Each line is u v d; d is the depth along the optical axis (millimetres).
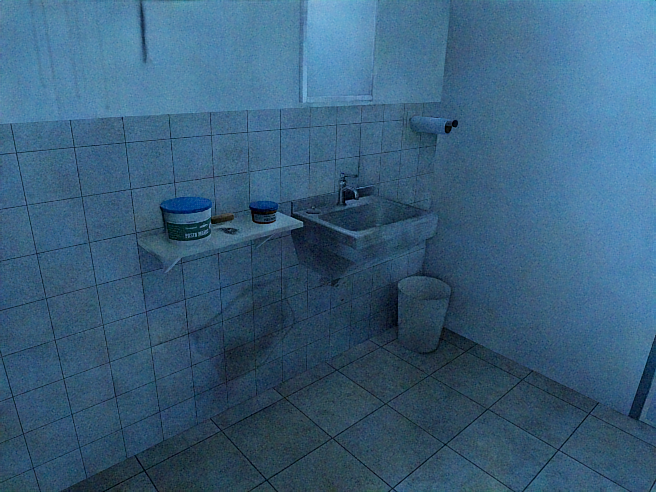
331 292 2310
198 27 1501
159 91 1477
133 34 1376
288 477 1733
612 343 2072
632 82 1796
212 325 1879
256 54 1668
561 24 1941
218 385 1991
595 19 1841
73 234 1423
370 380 2292
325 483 1713
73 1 1248
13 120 1236
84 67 1314
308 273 2164
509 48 2130
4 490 1494
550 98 2044
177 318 1760
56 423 1553
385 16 2031
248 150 1759
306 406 2103
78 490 1639
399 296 2497
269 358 2151
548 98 2050
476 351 2553
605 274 2033
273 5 1657
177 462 1779
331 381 2276
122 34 1356
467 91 2337
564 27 1935
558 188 2106
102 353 1596
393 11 2054
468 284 2590
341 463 1803
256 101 1724
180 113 1543
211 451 1837
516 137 2201
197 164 1636
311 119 1918
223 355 1962
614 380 2099
